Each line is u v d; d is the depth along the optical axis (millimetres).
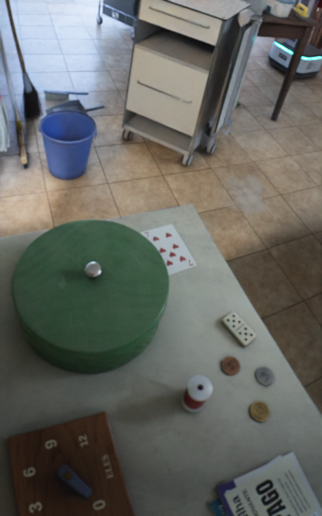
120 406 378
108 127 2250
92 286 427
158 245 584
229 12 1759
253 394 424
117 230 509
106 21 3694
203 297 527
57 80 2550
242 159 2313
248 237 1791
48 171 1821
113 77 2775
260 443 376
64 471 291
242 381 435
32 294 398
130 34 3551
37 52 2818
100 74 2766
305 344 1376
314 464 364
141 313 416
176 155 2189
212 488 327
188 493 319
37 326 369
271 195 2094
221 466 348
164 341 457
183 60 1837
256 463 356
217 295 535
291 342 1373
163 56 1849
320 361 1326
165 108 1978
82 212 1666
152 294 440
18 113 1903
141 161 2068
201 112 1919
